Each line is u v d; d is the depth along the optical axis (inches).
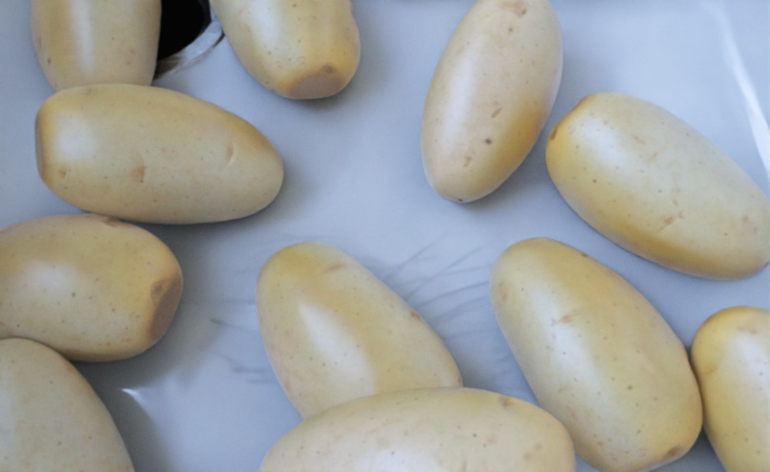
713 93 16.25
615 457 12.09
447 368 12.53
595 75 16.53
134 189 13.31
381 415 10.07
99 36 14.58
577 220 15.39
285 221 15.50
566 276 12.86
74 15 14.63
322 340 12.33
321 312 12.52
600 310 12.45
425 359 12.29
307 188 15.75
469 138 13.87
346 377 12.10
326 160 15.96
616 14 17.05
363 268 13.33
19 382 11.90
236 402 14.27
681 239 13.13
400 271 15.09
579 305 12.49
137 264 13.11
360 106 16.39
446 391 10.44
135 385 14.41
